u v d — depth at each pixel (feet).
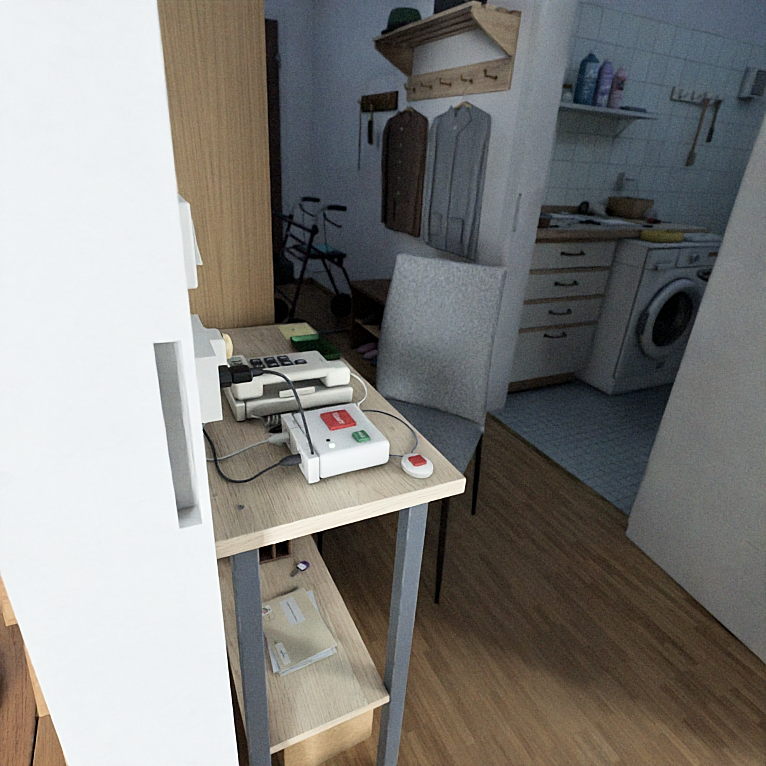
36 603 1.229
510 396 9.069
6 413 1.030
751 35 10.450
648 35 9.360
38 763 2.070
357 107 11.181
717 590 4.744
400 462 2.369
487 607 4.776
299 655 3.125
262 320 4.122
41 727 2.196
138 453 1.187
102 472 1.168
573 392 9.389
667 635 4.608
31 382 1.027
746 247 4.221
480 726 3.773
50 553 1.193
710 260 8.878
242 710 2.822
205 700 1.622
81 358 1.050
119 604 1.334
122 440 1.158
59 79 0.857
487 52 7.169
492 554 5.420
